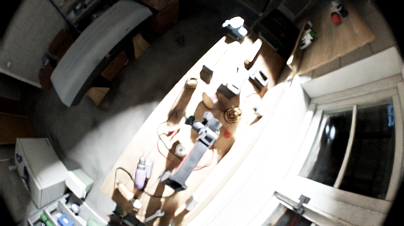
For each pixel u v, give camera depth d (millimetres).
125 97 1709
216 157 910
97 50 980
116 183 737
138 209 762
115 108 1674
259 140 742
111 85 1686
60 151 1423
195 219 645
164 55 1842
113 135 1637
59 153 1413
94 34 957
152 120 872
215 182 728
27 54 650
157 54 1828
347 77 343
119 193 783
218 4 2103
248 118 969
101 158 1571
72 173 1227
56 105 1474
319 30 659
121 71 1728
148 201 810
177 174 465
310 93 654
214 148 914
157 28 1690
